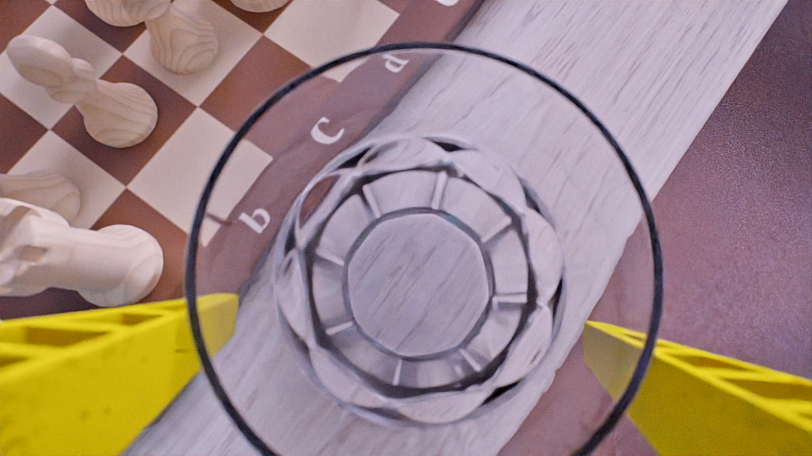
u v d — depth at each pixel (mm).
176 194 155
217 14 172
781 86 1016
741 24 189
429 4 174
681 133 177
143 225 152
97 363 53
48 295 147
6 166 157
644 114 178
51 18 171
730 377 62
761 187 960
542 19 188
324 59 168
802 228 940
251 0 166
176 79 165
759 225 941
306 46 169
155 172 157
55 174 151
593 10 189
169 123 161
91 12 171
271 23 171
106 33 169
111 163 157
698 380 60
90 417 52
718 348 882
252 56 168
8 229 105
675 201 951
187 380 76
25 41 118
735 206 950
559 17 188
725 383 58
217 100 163
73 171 157
